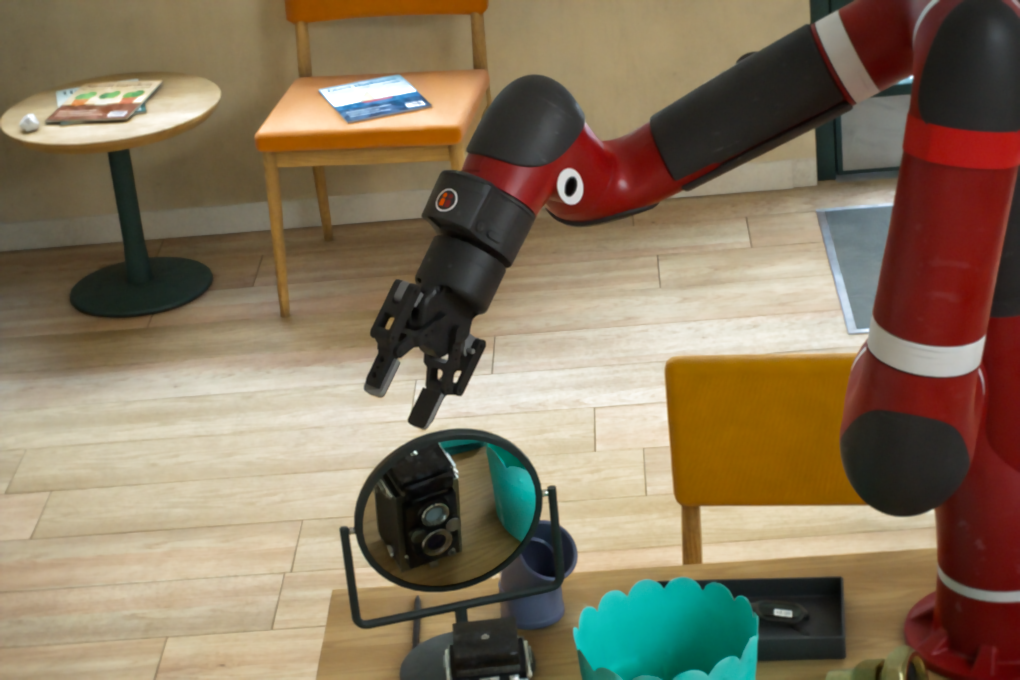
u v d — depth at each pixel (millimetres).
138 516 4604
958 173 2073
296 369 5176
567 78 5804
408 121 5238
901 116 5849
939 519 2460
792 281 5357
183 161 5923
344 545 2457
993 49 2039
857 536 4258
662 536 4329
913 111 2084
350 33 5773
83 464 4841
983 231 2096
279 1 5745
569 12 5735
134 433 4954
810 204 5785
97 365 5301
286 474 4709
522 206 2173
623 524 4385
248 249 5874
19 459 4892
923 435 2178
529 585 2591
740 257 5517
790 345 5040
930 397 2159
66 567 4441
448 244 2162
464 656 2317
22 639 4210
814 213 5728
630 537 4337
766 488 3120
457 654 2321
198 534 4511
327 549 4408
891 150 5886
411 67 5804
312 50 5794
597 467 4606
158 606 4271
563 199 2211
